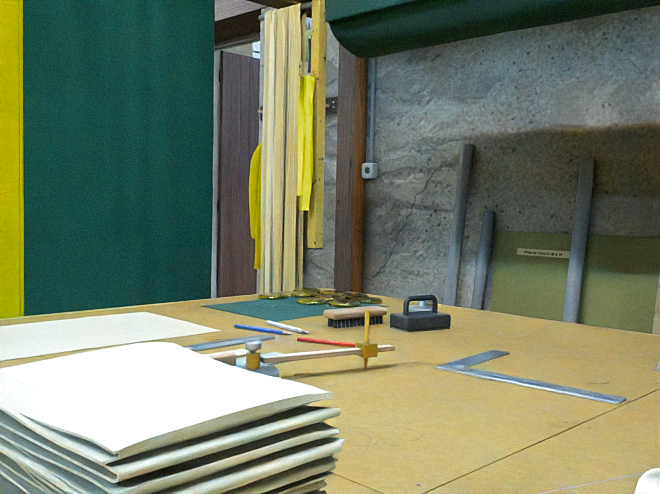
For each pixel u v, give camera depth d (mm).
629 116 2908
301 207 2503
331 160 4149
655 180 2843
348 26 2346
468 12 2043
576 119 3073
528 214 3245
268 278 2712
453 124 3526
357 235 3940
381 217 3881
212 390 513
